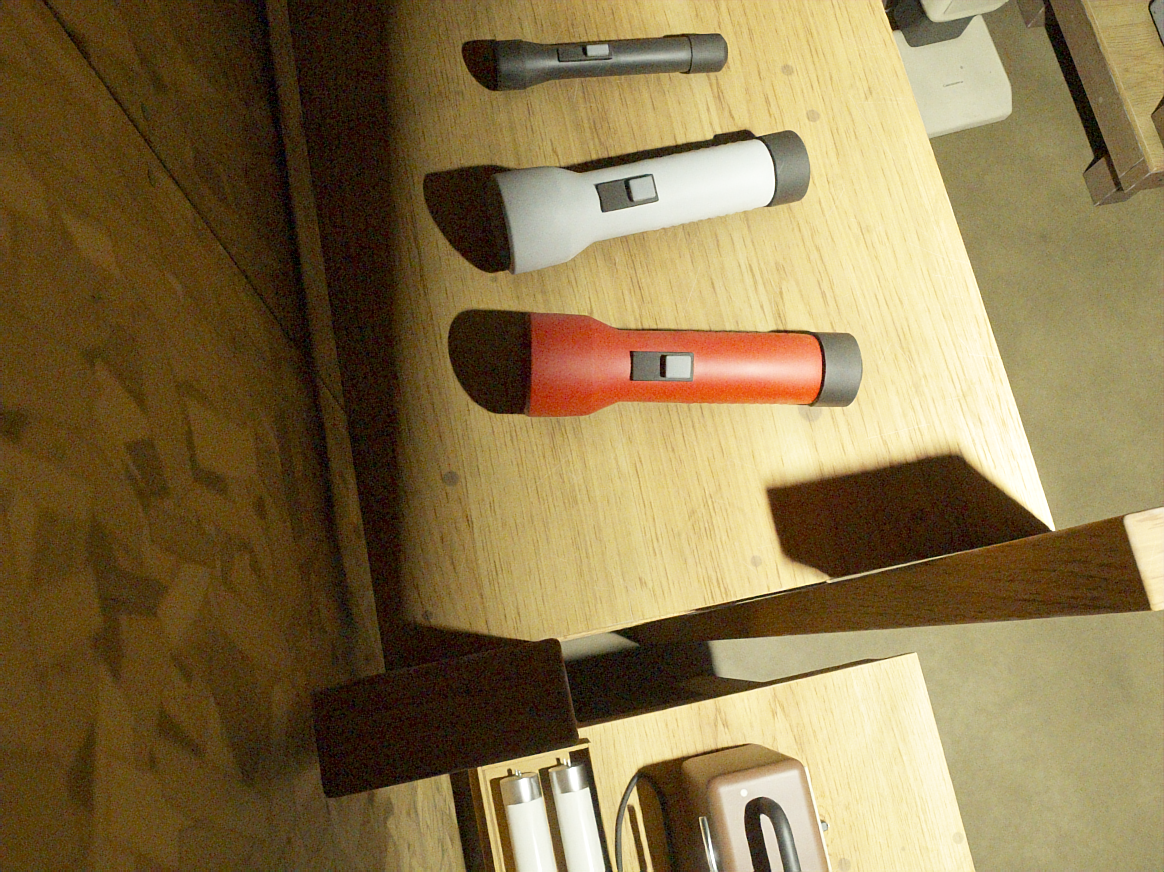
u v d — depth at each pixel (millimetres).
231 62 460
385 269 529
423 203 540
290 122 628
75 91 242
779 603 795
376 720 299
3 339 181
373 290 525
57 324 207
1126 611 342
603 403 481
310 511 457
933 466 522
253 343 400
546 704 304
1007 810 1751
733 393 490
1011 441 529
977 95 2058
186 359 300
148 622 228
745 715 889
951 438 527
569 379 464
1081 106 2154
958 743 1776
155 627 232
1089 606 363
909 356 537
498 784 855
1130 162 1899
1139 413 1971
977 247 2042
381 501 496
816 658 1798
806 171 520
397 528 493
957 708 1792
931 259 554
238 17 500
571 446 511
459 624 483
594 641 1778
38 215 207
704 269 542
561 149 555
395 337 519
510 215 478
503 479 504
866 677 906
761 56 581
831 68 582
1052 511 1903
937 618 499
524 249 488
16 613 167
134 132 287
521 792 820
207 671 264
